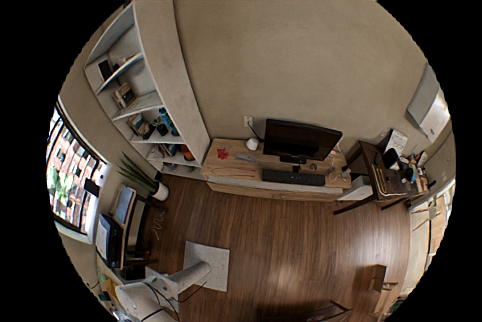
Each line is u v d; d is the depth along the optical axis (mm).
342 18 176
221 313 625
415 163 713
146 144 1150
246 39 443
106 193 606
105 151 596
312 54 453
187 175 1445
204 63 578
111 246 363
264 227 1203
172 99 564
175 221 1206
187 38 407
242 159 1055
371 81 427
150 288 225
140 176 970
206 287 817
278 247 1083
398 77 252
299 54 475
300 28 334
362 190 973
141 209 1113
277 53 499
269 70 602
